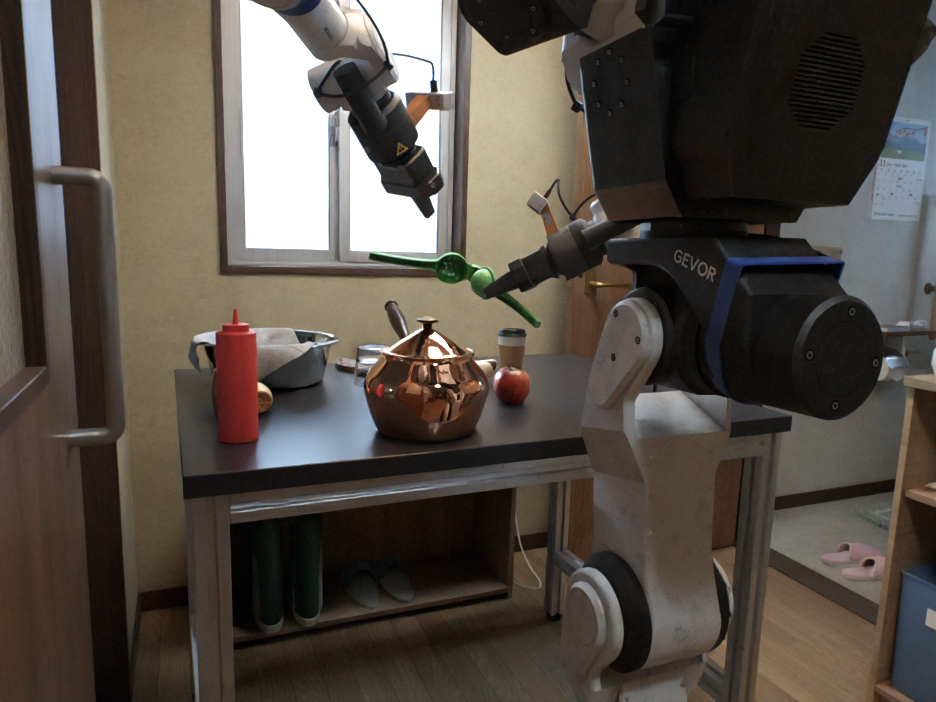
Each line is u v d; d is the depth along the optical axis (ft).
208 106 6.068
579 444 3.511
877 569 7.588
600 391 2.636
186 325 6.286
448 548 7.639
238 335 3.129
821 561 8.047
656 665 2.736
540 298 7.662
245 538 6.741
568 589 2.895
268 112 6.557
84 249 4.624
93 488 4.882
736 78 1.907
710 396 2.816
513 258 7.455
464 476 3.341
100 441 2.297
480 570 7.312
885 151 9.346
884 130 2.165
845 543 8.099
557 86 7.331
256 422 3.267
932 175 9.797
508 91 7.127
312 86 3.169
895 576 5.221
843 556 8.062
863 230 9.440
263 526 5.893
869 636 6.478
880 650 5.296
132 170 5.919
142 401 6.244
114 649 5.113
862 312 1.999
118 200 5.915
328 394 4.312
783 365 1.965
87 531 4.912
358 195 6.934
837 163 2.144
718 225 2.368
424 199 3.732
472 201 7.167
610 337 2.561
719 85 1.968
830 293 2.170
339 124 6.697
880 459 10.349
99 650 5.073
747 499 4.246
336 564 7.154
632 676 2.852
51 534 1.920
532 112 7.268
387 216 7.083
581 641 2.757
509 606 6.824
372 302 6.926
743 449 4.043
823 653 6.177
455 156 7.204
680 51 2.108
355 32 2.921
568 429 3.644
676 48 2.124
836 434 9.886
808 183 2.131
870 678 5.369
